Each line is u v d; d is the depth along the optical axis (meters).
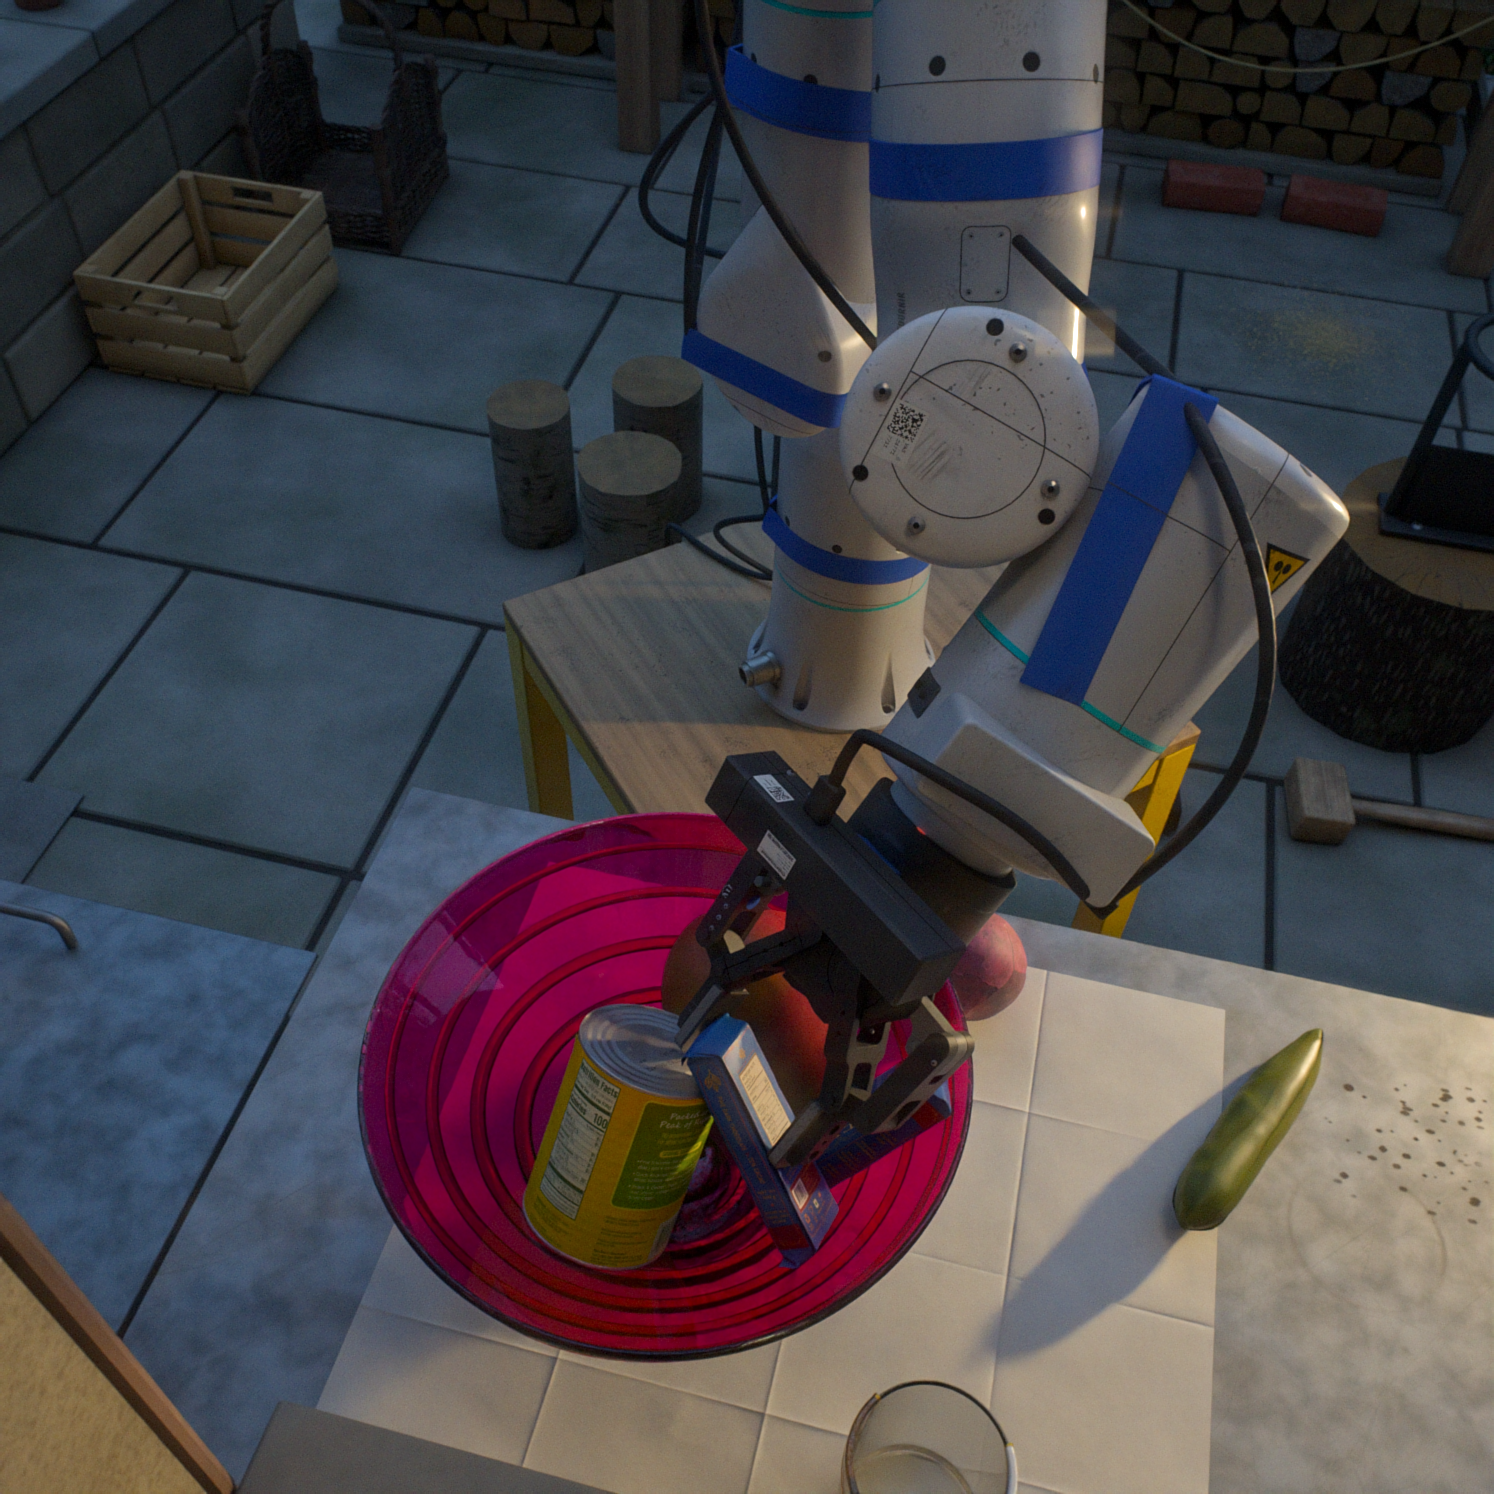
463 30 3.714
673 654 1.252
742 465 2.677
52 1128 1.107
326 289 2.965
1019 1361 0.788
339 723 2.230
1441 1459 0.761
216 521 2.530
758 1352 0.787
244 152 3.001
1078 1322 0.802
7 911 1.191
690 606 1.292
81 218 2.700
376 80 3.648
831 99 0.787
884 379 0.562
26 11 2.646
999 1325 0.800
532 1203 0.714
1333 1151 0.874
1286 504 0.545
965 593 1.314
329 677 2.293
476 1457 0.532
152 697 2.254
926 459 0.564
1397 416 2.841
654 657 1.249
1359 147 3.392
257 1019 1.174
